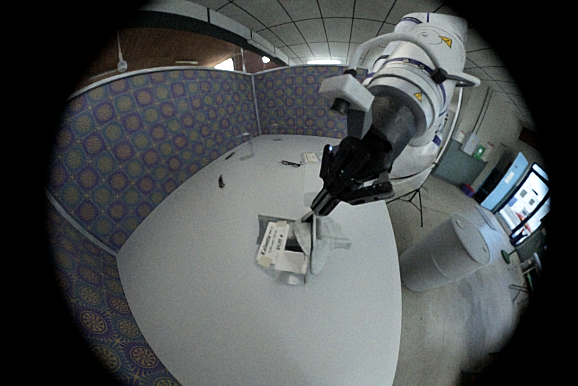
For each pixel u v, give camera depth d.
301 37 1.365
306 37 1.360
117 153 0.207
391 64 0.056
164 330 0.127
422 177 0.263
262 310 0.225
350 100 0.069
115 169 0.217
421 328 0.439
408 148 0.273
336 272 0.291
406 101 0.067
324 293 0.254
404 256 0.858
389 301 0.211
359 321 0.192
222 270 0.292
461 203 1.488
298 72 0.801
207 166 0.831
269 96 1.056
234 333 0.176
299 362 0.137
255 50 1.500
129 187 0.313
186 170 0.678
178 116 0.475
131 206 0.336
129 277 0.190
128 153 0.266
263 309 0.227
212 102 0.665
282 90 0.979
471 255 0.251
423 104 0.056
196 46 1.548
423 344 0.329
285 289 0.265
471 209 1.314
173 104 0.404
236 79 0.750
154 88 0.245
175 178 0.606
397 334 0.146
